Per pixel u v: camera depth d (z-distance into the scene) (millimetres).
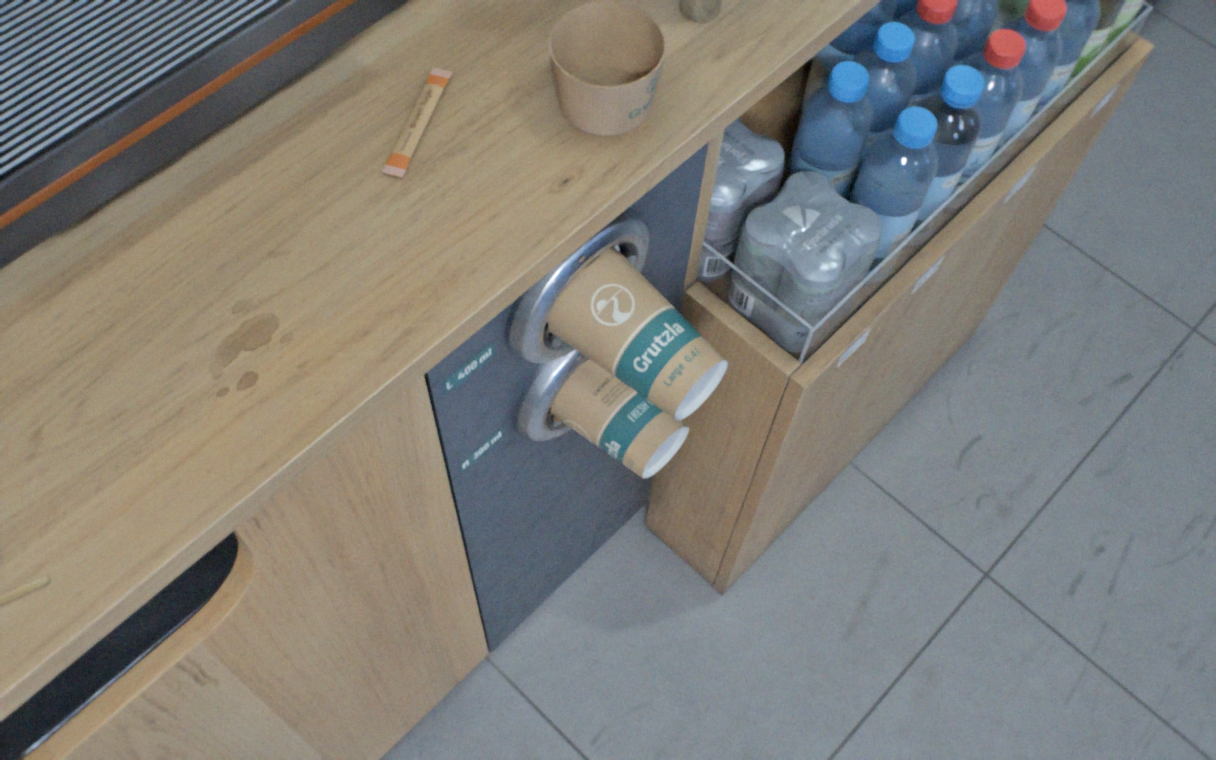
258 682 963
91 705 803
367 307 764
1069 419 1814
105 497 693
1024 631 1648
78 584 667
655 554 1682
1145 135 2099
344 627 1031
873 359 1270
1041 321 1899
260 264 777
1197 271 1959
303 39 737
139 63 681
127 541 681
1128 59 1296
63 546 678
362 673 1156
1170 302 1927
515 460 1081
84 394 725
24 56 681
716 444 1314
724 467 1340
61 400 723
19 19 694
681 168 920
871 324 1119
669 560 1678
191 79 689
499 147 832
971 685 1608
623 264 879
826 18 905
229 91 719
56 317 751
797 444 1261
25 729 807
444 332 757
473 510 1085
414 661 1266
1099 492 1756
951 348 1772
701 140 861
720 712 1577
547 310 849
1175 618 1666
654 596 1652
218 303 761
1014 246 1539
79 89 676
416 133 829
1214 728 1593
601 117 820
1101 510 1742
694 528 1551
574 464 1232
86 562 674
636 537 1693
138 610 863
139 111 675
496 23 890
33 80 673
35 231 675
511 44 880
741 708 1581
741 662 1611
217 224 791
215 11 705
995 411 1816
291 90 850
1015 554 1703
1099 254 1968
